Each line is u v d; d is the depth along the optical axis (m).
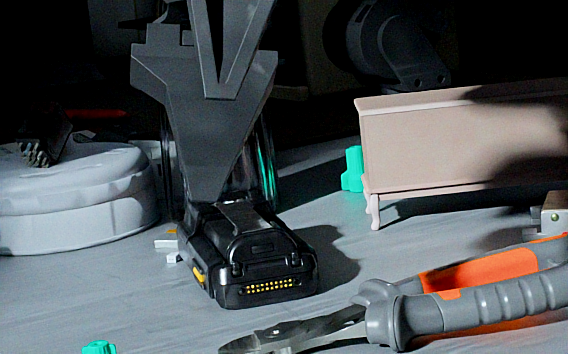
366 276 0.708
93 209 0.841
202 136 0.501
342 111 1.274
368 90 1.398
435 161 0.795
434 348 0.582
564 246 0.626
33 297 0.738
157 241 0.820
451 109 0.788
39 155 0.846
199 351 0.614
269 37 1.357
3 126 1.440
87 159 0.867
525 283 0.580
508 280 0.585
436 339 0.593
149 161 0.909
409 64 0.931
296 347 0.587
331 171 1.000
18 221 0.836
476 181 0.798
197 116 0.507
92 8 2.084
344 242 0.785
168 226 0.878
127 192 0.858
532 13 1.404
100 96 1.607
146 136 0.985
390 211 0.850
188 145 0.497
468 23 1.515
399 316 0.573
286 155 1.087
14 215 0.835
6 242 0.843
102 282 0.755
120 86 1.687
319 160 1.049
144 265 0.783
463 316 0.577
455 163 0.795
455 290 0.586
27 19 2.728
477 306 0.576
